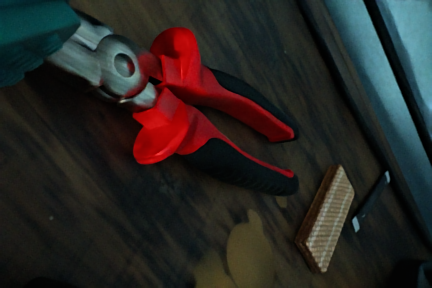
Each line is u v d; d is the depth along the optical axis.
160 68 0.154
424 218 0.509
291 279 0.237
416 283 0.295
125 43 0.142
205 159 0.169
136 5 0.183
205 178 0.197
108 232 0.151
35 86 0.140
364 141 0.366
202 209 0.191
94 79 0.128
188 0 0.212
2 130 0.129
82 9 0.160
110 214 0.153
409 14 0.358
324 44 0.321
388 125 0.446
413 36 0.369
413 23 0.361
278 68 0.271
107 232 0.151
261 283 0.214
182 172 0.186
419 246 0.432
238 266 0.202
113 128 0.161
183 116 0.149
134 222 0.161
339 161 0.318
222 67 0.224
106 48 0.134
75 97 0.151
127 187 0.161
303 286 0.246
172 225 0.175
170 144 0.143
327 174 0.293
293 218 0.251
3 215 0.124
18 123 0.133
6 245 0.124
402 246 0.392
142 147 0.155
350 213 0.316
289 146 0.263
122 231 0.156
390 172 0.387
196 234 0.185
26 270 0.127
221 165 0.174
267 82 0.257
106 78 0.132
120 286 0.151
